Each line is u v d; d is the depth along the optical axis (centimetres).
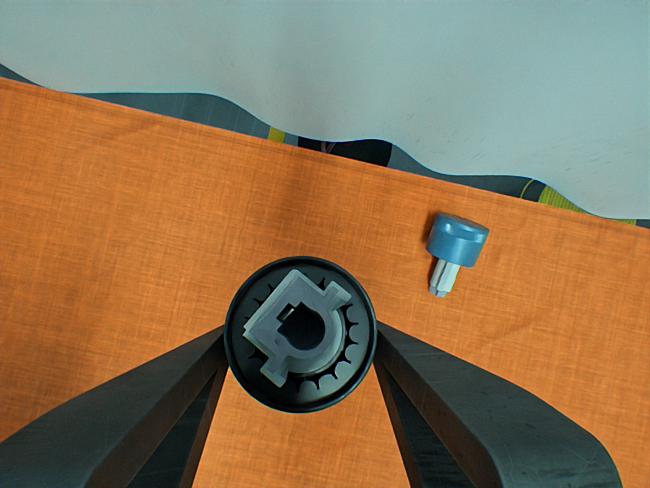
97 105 34.9
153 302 34.5
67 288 34.3
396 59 21.3
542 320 35.7
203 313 34.7
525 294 35.7
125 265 34.5
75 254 34.4
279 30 19.1
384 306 35.2
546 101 19.6
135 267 34.6
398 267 35.4
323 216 35.3
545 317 35.7
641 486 35.6
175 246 34.7
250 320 7.9
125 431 6.4
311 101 27.0
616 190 30.5
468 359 35.4
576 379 35.7
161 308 34.5
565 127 23.1
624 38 14.1
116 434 6.3
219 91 33.9
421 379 8.3
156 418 7.3
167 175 34.9
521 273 35.8
